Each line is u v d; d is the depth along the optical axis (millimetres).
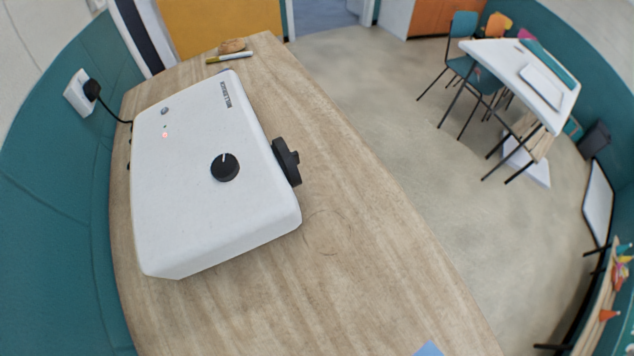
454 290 256
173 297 243
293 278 272
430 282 265
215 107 294
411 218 315
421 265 279
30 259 76
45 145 156
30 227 95
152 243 192
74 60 239
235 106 293
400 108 1621
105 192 314
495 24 1200
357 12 2544
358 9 2490
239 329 230
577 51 1151
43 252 106
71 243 172
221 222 210
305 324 240
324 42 2127
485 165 1371
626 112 737
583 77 1226
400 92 1721
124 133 404
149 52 1387
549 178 1257
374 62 1940
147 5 977
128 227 291
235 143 260
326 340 229
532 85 725
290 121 409
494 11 1982
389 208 324
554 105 696
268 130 398
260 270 276
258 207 219
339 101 1642
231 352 211
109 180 341
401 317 242
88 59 299
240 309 246
